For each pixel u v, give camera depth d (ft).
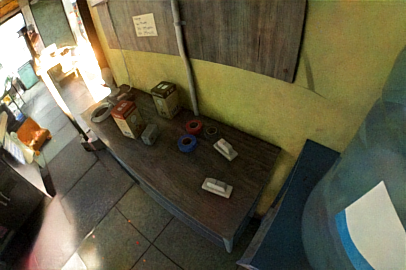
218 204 1.295
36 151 4.885
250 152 1.624
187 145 1.641
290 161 1.702
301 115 1.276
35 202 3.060
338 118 1.087
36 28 7.225
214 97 1.716
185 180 1.452
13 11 4.504
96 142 4.779
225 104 1.695
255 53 1.110
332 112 1.091
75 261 2.591
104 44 2.261
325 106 1.098
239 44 1.126
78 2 1.687
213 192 1.322
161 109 1.945
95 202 3.800
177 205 1.297
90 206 3.703
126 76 2.524
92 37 2.143
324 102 1.084
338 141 1.204
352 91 0.901
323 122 1.190
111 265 2.725
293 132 1.436
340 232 0.480
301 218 0.931
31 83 11.558
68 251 2.721
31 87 11.764
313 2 0.698
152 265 2.851
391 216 0.268
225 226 1.172
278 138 1.591
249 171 1.486
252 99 1.462
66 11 8.916
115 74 2.739
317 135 1.300
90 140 4.717
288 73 1.073
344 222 0.467
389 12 0.466
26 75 10.629
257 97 1.416
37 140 5.375
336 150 1.268
